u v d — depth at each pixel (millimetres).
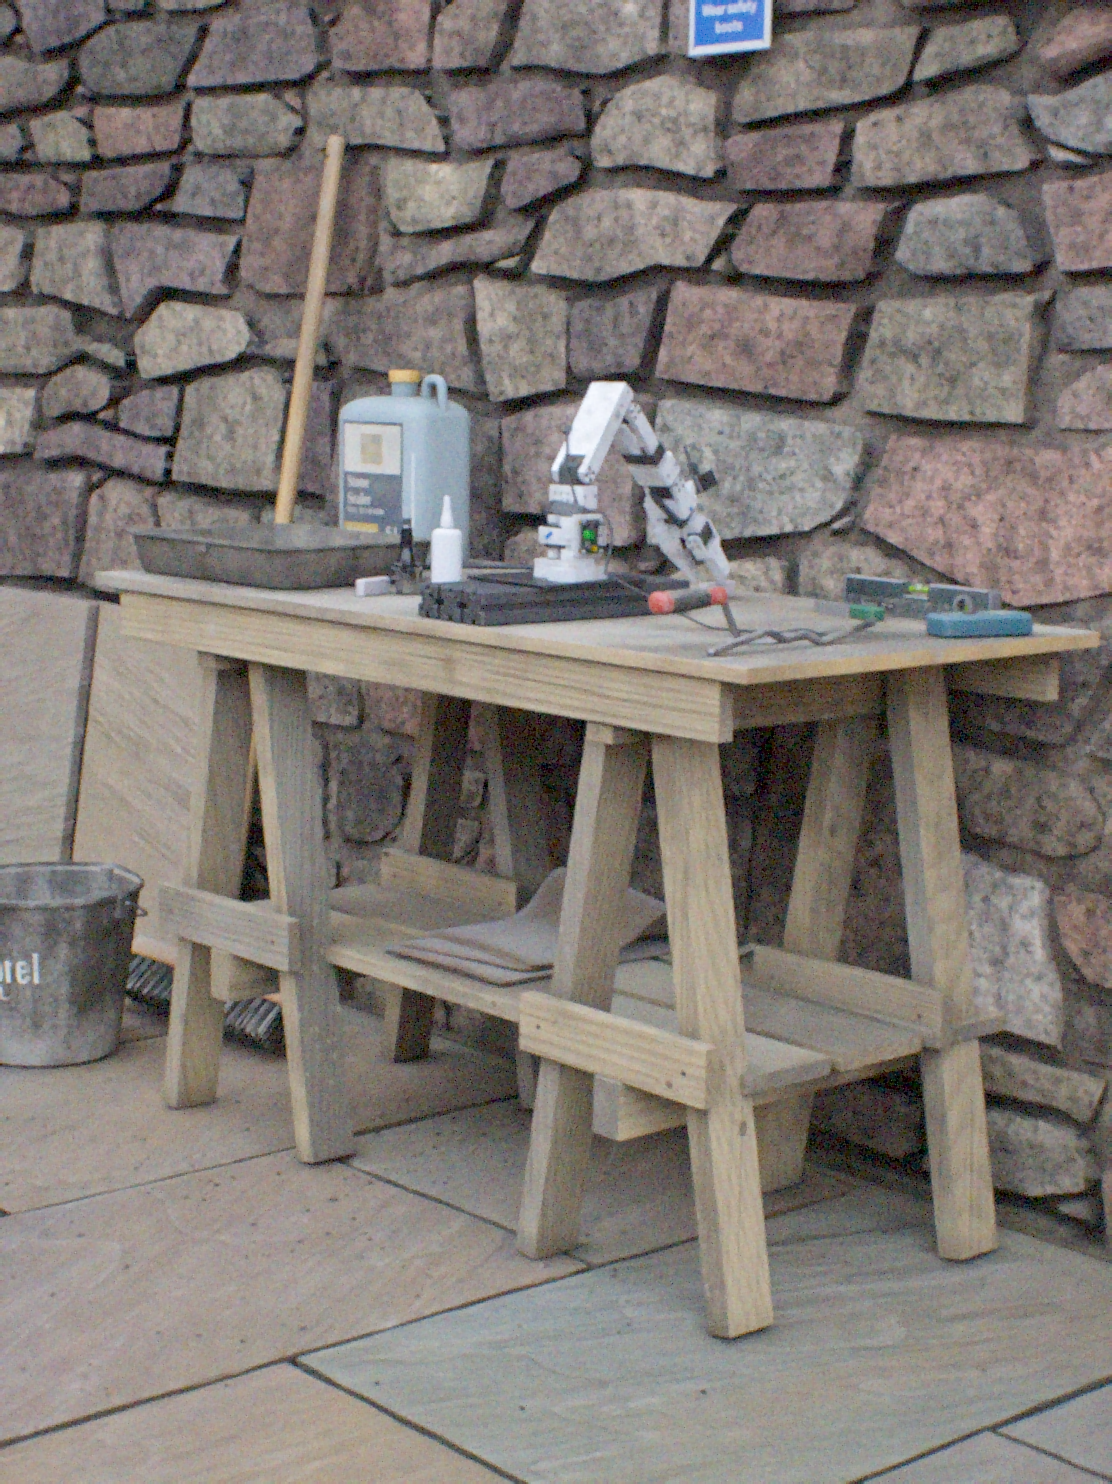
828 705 3135
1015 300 3173
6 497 5106
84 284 4813
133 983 4287
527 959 3396
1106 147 3067
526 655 2991
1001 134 3179
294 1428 2675
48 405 4952
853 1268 3170
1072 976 3215
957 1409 2753
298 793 3523
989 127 3189
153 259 4612
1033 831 3235
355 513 3858
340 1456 2611
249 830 4609
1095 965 3177
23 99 4910
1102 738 3145
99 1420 2691
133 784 4659
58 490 4949
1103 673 3142
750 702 3045
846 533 3465
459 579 3507
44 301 4991
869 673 3177
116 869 4164
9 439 5084
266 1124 3714
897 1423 2717
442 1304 3028
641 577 3259
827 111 3421
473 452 4013
